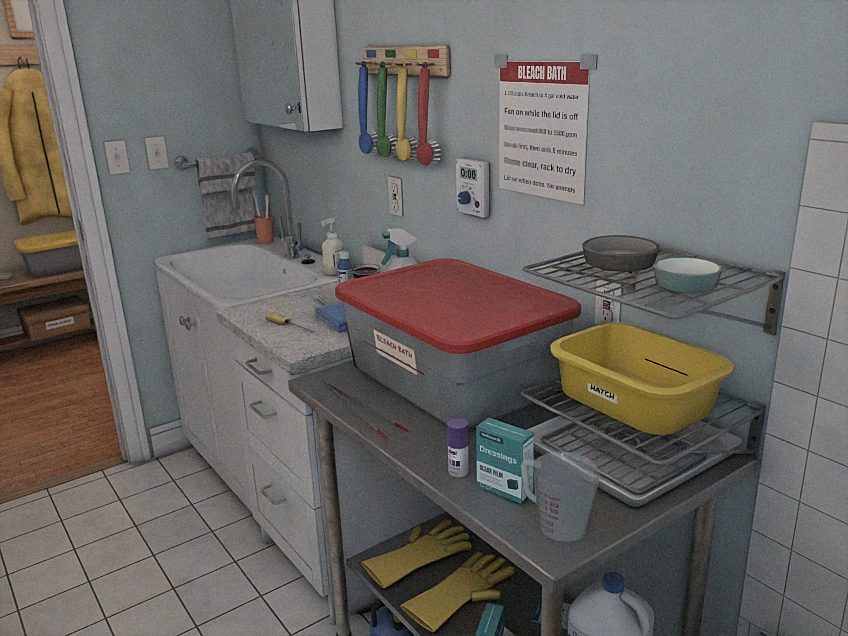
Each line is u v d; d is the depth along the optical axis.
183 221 2.849
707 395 1.328
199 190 2.853
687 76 1.366
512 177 1.807
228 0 2.727
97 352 4.088
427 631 1.754
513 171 1.799
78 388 3.667
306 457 1.937
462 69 1.866
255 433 2.239
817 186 1.214
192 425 2.876
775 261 1.312
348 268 2.285
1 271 4.033
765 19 1.228
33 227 4.066
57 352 4.108
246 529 2.565
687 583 1.535
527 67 1.681
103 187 2.648
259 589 2.283
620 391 1.327
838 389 1.266
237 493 2.568
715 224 1.391
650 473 1.356
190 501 2.733
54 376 3.810
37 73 3.805
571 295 1.742
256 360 2.076
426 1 1.918
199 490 2.797
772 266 1.319
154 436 3.002
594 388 1.381
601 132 1.557
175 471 2.927
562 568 1.144
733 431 1.467
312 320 2.072
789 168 1.254
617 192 1.560
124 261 2.760
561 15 1.571
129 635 2.127
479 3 1.762
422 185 2.124
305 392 1.742
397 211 2.252
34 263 3.852
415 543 2.028
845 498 1.302
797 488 1.373
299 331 1.997
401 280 1.808
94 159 2.606
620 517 1.259
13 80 3.748
